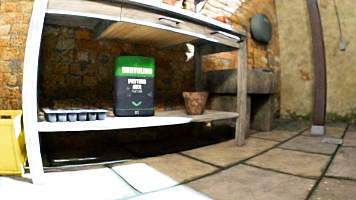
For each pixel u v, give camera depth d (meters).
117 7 0.875
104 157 1.128
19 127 0.756
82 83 1.299
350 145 1.125
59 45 1.166
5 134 0.611
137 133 1.565
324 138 1.478
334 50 2.341
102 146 1.363
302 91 2.817
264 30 2.353
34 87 0.640
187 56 1.865
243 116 1.459
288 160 1.058
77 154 1.115
